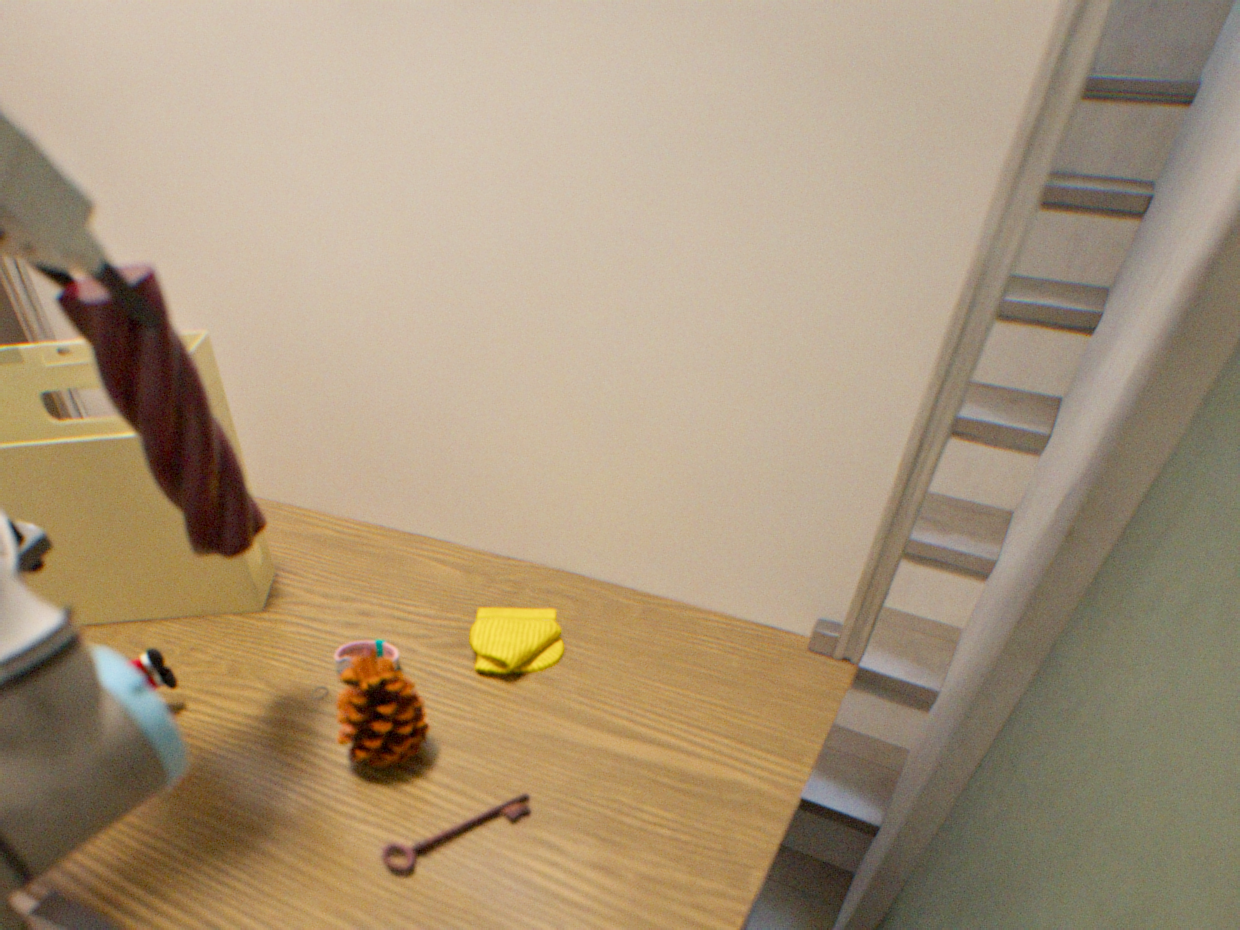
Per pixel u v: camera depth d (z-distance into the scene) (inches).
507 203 24.90
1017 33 16.75
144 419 18.99
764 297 23.36
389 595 33.97
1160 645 15.72
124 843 24.41
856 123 19.31
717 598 32.21
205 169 28.98
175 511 29.38
